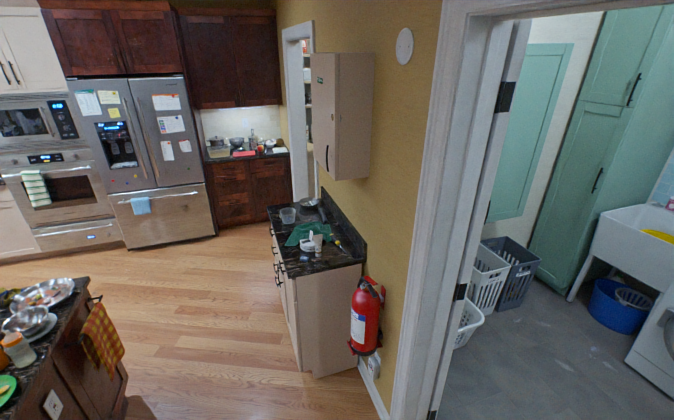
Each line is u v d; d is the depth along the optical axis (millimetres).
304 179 3595
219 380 2082
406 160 1195
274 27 3264
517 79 913
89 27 2530
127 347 2324
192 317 2576
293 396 1980
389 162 1330
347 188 1894
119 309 2667
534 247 2840
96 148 2856
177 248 3477
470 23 804
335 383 2053
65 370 1370
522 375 2086
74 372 1433
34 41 2551
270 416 1874
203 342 2355
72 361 1429
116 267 3185
